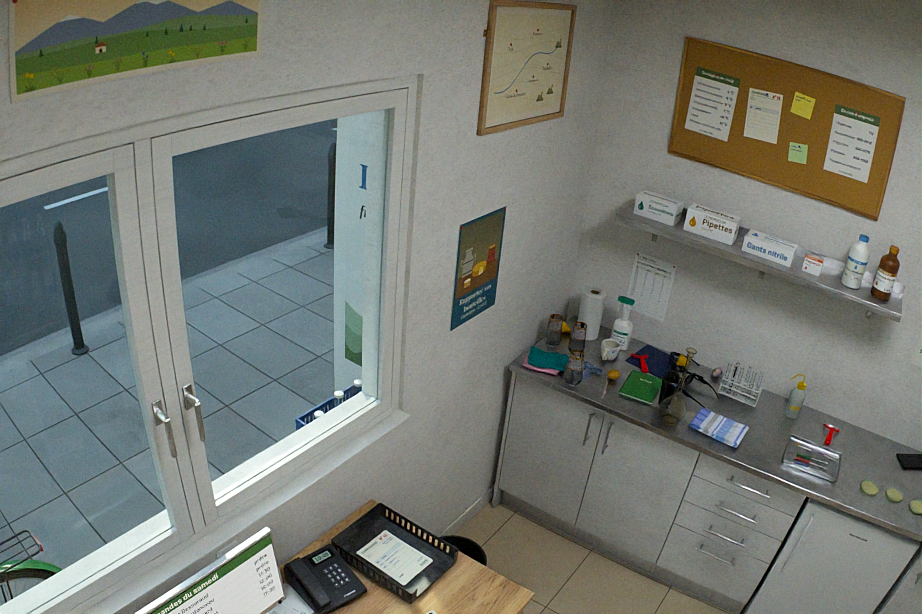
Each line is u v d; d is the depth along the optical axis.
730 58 2.533
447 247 2.315
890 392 2.544
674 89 2.742
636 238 3.092
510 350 3.025
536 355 2.999
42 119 1.017
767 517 2.473
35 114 1.000
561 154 2.803
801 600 2.462
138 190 1.280
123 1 1.061
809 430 2.645
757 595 2.595
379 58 1.722
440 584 2.054
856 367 2.620
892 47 2.111
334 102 1.674
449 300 2.443
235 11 1.290
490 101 2.214
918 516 2.121
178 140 1.324
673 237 2.716
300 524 2.119
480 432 3.059
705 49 2.583
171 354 1.502
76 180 1.144
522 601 2.013
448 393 2.674
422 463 2.692
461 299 2.501
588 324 3.169
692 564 2.768
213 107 1.348
